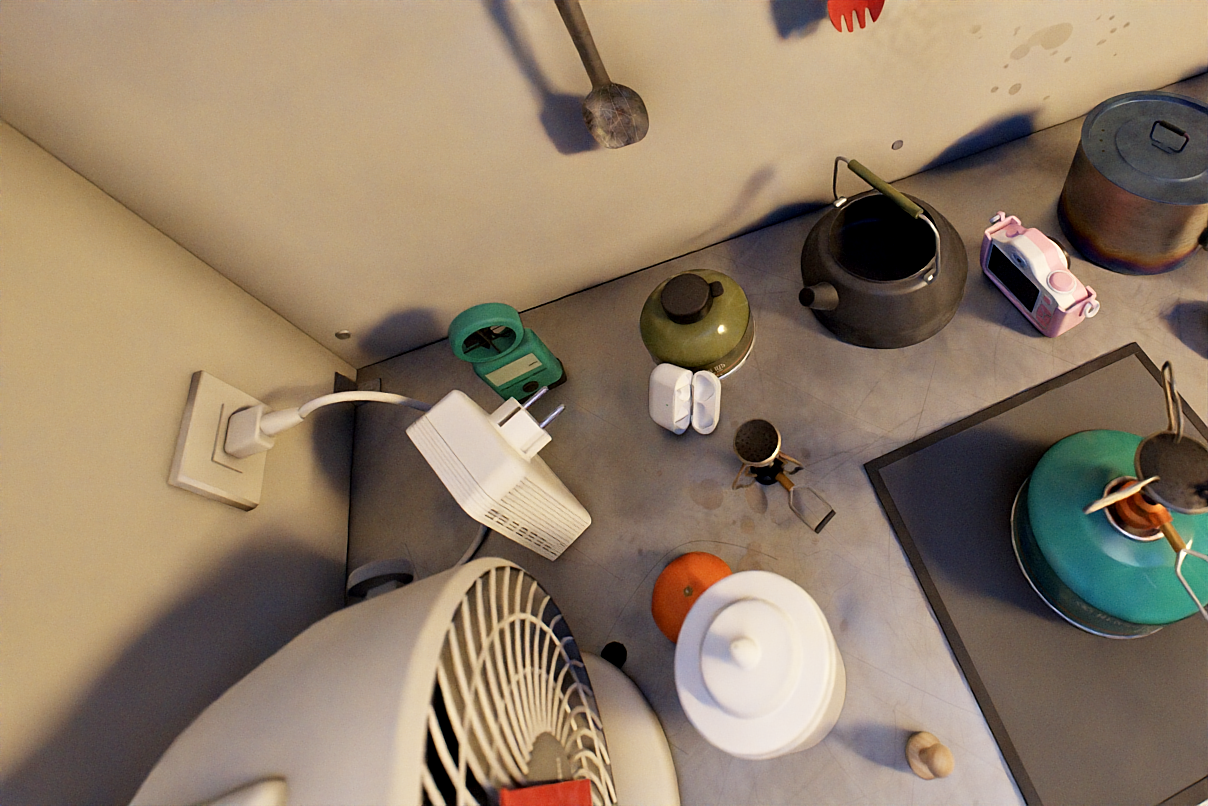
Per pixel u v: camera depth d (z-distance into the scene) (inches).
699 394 19.94
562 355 22.23
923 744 14.28
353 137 16.41
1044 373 20.09
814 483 18.84
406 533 19.19
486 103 16.98
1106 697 15.16
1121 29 23.36
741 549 17.98
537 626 12.40
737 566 17.73
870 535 17.85
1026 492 16.04
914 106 22.62
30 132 13.85
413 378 22.30
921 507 18.05
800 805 14.66
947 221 21.59
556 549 17.76
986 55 21.99
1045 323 20.39
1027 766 14.58
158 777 8.76
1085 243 21.94
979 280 22.30
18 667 10.54
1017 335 20.94
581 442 20.31
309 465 18.71
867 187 25.05
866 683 15.88
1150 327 20.64
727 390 20.84
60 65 13.15
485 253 20.82
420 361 22.68
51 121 13.83
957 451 18.86
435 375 22.28
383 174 17.47
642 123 17.78
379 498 19.90
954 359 20.67
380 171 17.38
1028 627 16.14
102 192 15.16
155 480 13.96
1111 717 14.94
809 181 23.63
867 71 20.69
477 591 10.88
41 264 13.19
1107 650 15.69
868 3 17.36
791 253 23.80
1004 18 21.03
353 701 8.63
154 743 12.13
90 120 14.07
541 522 16.53
